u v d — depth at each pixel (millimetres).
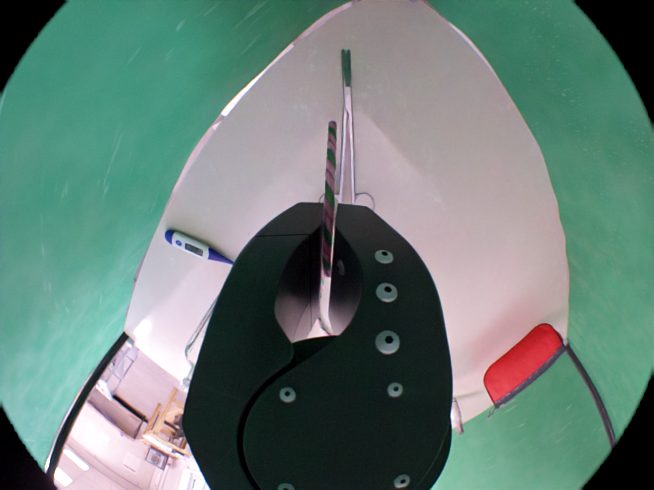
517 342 352
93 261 147
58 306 100
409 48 173
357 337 53
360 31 168
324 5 138
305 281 97
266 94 207
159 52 70
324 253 125
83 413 1968
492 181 229
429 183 239
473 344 345
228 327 54
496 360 372
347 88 194
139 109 99
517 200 234
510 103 180
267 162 239
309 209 103
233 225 271
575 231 198
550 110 121
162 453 2098
